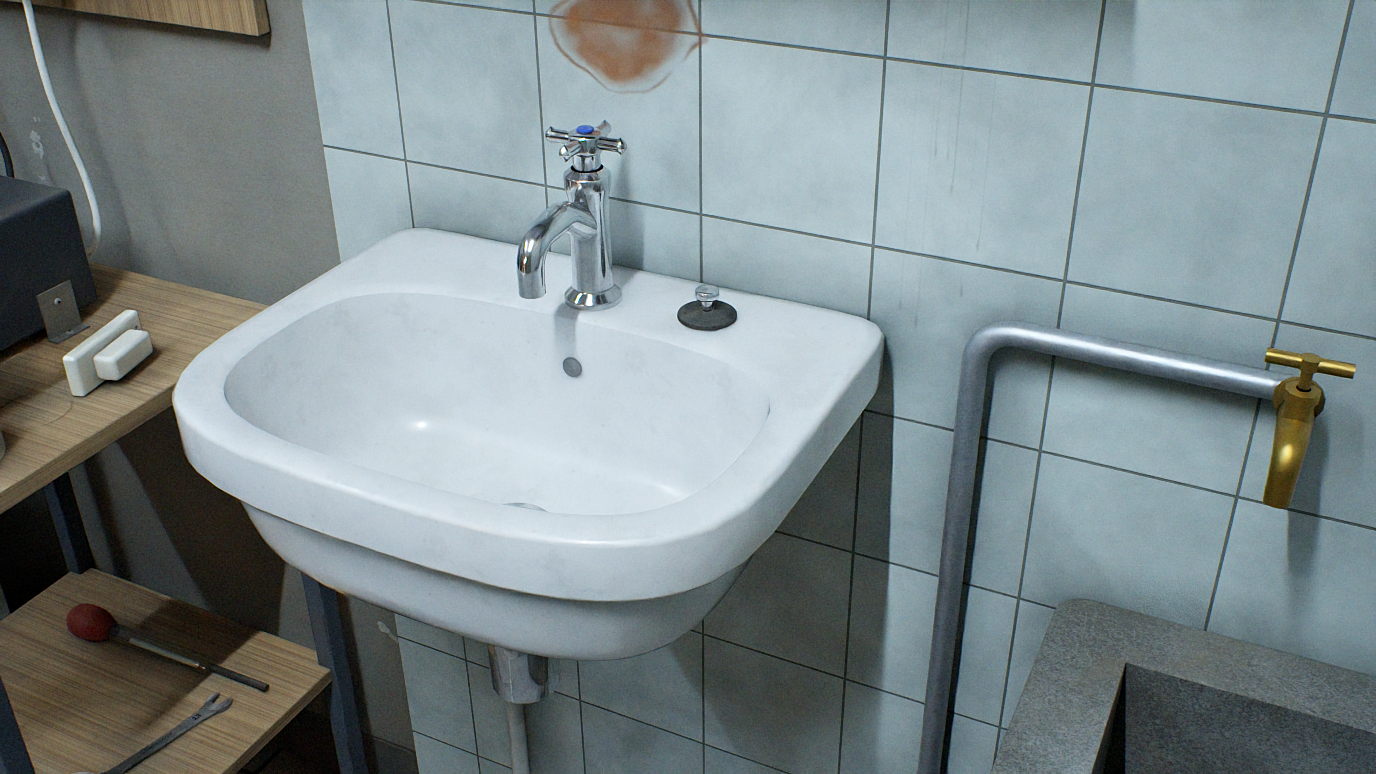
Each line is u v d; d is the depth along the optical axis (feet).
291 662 5.235
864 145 3.356
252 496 3.075
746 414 3.365
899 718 4.190
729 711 4.520
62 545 5.679
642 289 3.716
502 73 3.744
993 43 3.095
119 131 4.605
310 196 4.339
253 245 4.565
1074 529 3.594
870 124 3.323
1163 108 2.991
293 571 5.325
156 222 4.734
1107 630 3.557
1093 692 3.355
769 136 3.463
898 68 3.225
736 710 4.503
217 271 4.708
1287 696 3.333
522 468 3.750
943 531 3.699
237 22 4.055
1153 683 3.444
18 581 6.364
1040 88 3.094
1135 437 3.390
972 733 4.084
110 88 4.527
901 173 3.346
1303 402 2.871
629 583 2.767
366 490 2.886
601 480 3.680
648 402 3.579
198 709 5.014
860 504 3.875
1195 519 3.420
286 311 3.624
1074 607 3.640
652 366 3.526
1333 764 3.315
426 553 2.874
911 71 3.214
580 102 3.673
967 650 3.945
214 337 4.340
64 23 4.483
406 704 5.398
